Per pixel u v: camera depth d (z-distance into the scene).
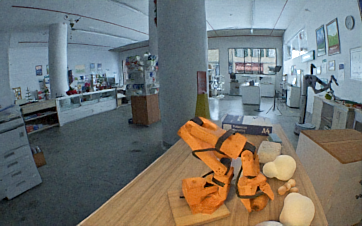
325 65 3.202
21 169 1.230
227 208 0.346
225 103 7.280
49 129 3.951
